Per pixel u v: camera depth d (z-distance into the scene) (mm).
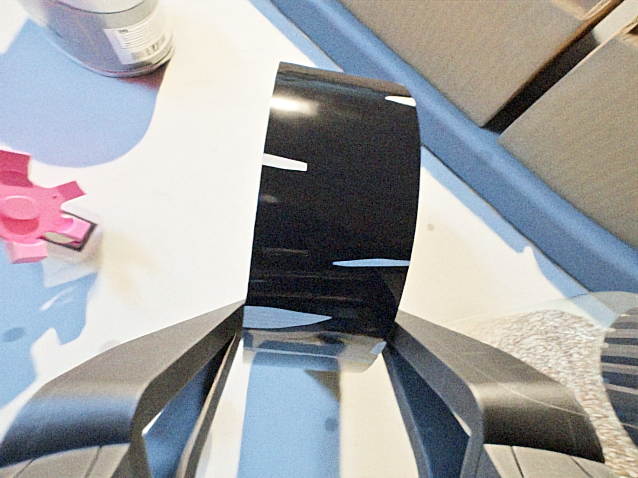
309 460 187
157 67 257
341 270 98
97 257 206
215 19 285
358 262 98
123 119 240
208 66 268
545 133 255
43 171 219
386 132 103
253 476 181
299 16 340
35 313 191
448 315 228
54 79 242
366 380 206
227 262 217
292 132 98
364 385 205
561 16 215
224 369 116
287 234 95
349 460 190
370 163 99
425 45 278
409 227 99
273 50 284
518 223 304
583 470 65
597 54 215
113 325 194
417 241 244
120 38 228
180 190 229
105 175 224
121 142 234
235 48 278
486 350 87
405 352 105
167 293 205
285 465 184
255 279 97
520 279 247
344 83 115
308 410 195
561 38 220
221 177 237
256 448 185
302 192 95
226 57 273
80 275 201
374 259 99
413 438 101
